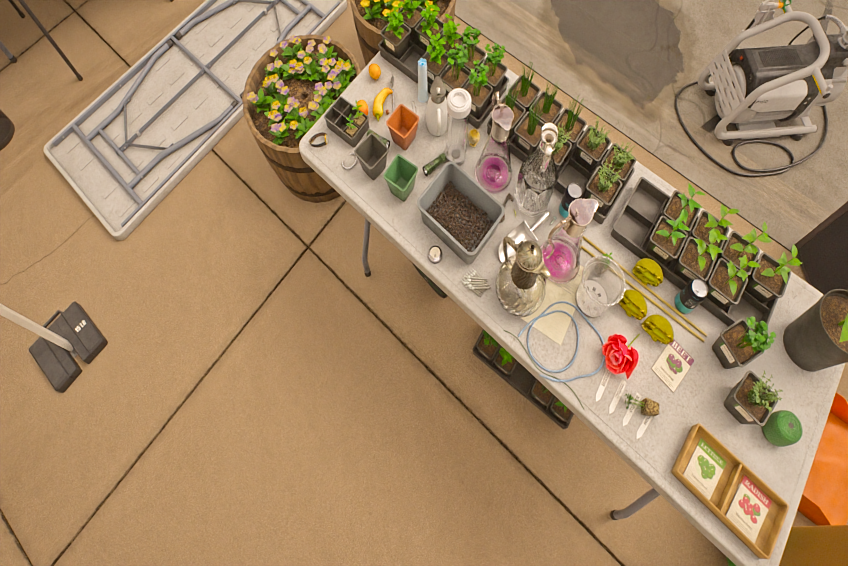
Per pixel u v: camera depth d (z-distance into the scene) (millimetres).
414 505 1941
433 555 1874
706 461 1275
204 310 2270
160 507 1958
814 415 1320
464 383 2118
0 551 1910
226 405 2104
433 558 1870
